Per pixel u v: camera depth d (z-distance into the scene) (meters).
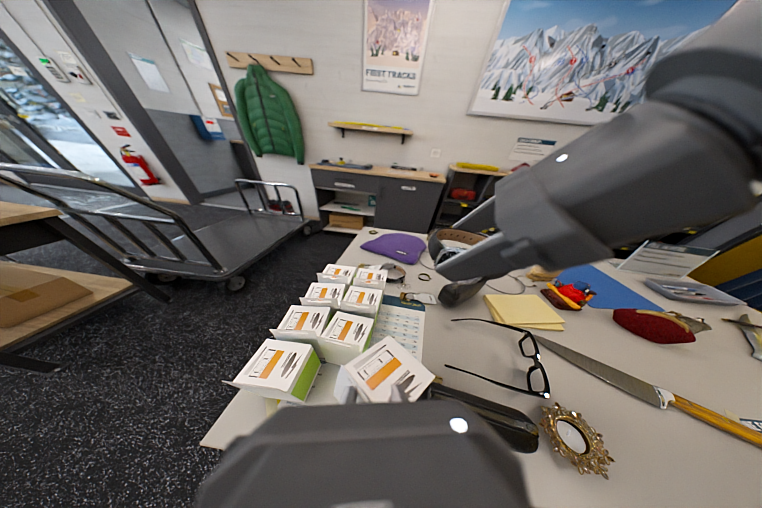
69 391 0.735
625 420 0.293
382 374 0.164
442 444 0.071
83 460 0.593
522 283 0.574
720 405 0.325
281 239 1.447
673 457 0.260
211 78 2.495
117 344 0.902
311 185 2.084
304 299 0.296
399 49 1.271
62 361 0.821
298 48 1.330
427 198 1.586
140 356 0.866
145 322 1.011
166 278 1.229
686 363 0.391
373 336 0.379
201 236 1.366
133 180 2.357
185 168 2.446
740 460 0.264
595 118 1.387
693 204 0.067
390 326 0.403
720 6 1.006
